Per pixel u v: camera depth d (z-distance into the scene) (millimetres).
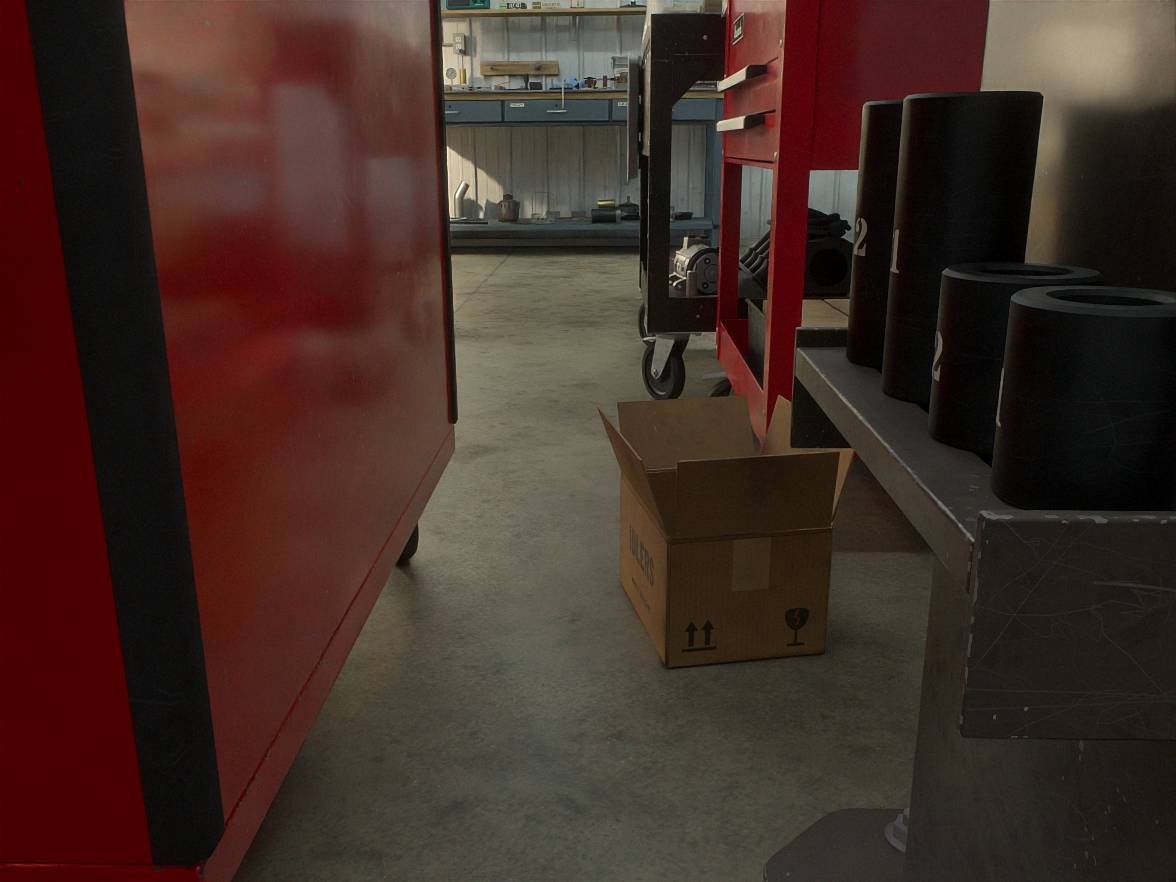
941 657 715
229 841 660
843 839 922
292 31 785
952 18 1371
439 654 1305
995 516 328
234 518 667
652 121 2294
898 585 1497
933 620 733
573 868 917
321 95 863
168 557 558
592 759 1079
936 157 482
